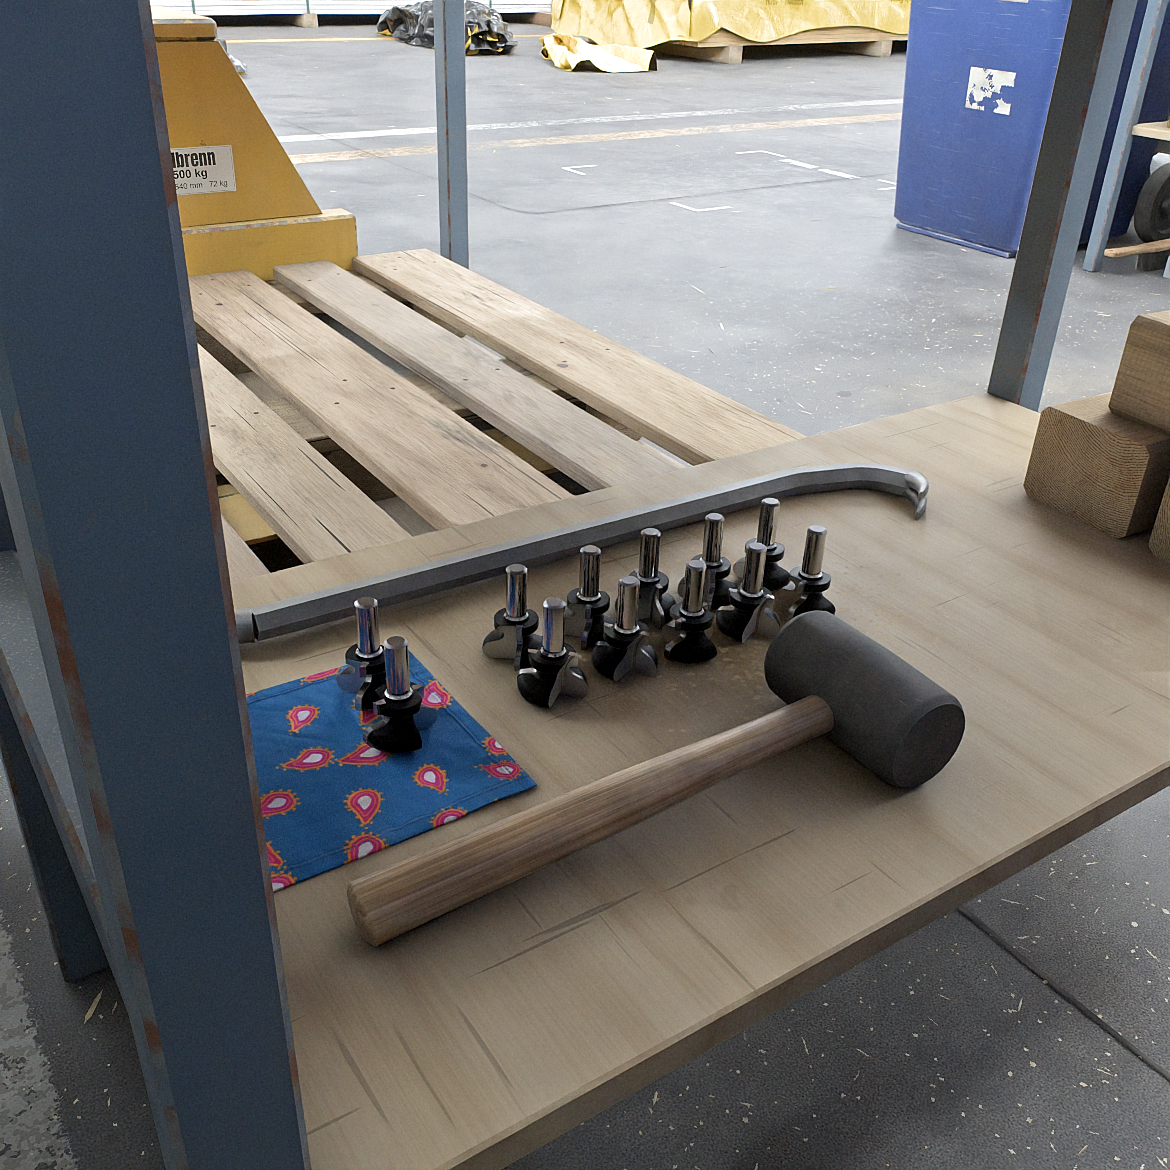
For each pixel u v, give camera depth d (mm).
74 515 243
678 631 728
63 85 208
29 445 232
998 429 1083
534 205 3087
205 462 255
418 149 3763
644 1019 486
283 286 1908
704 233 2873
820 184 3482
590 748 644
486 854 530
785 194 3332
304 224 1930
